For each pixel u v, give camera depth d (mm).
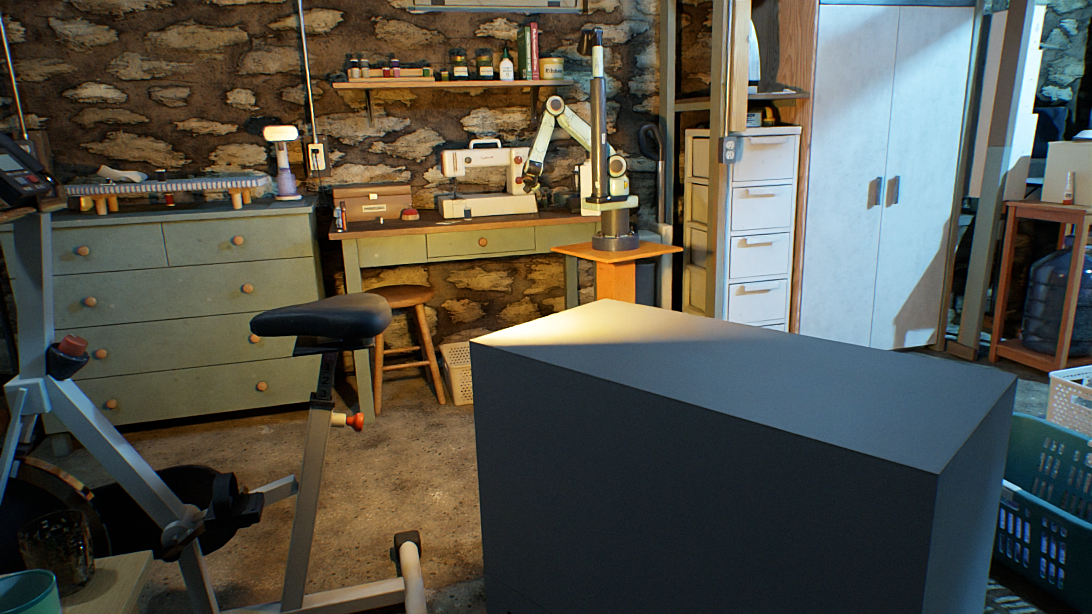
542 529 1367
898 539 874
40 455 2495
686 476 1089
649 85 3244
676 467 1099
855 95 2847
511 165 2778
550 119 2331
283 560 1835
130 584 1016
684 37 3253
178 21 2697
